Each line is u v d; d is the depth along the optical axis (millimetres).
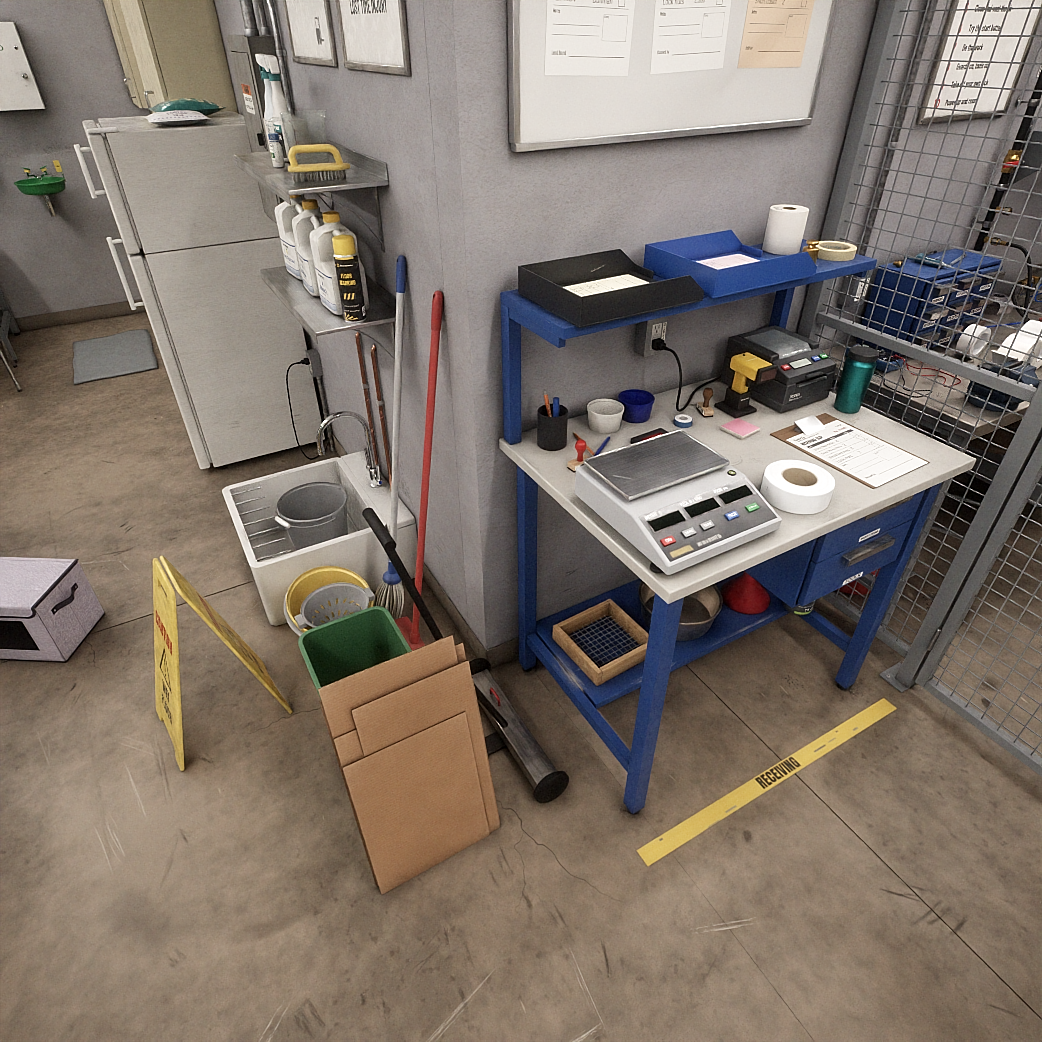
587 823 1903
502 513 2006
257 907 1727
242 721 2192
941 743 2106
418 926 1688
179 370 3088
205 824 1909
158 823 1912
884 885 1760
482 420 1792
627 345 1910
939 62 1931
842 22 1710
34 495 3270
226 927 1689
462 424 1861
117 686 2313
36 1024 1527
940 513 3095
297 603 2362
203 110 2882
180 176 2703
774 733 2140
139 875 1795
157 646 2050
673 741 2119
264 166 1995
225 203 2829
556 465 1719
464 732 1716
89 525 3068
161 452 3595
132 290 5285
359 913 1714
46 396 4157
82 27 4387
